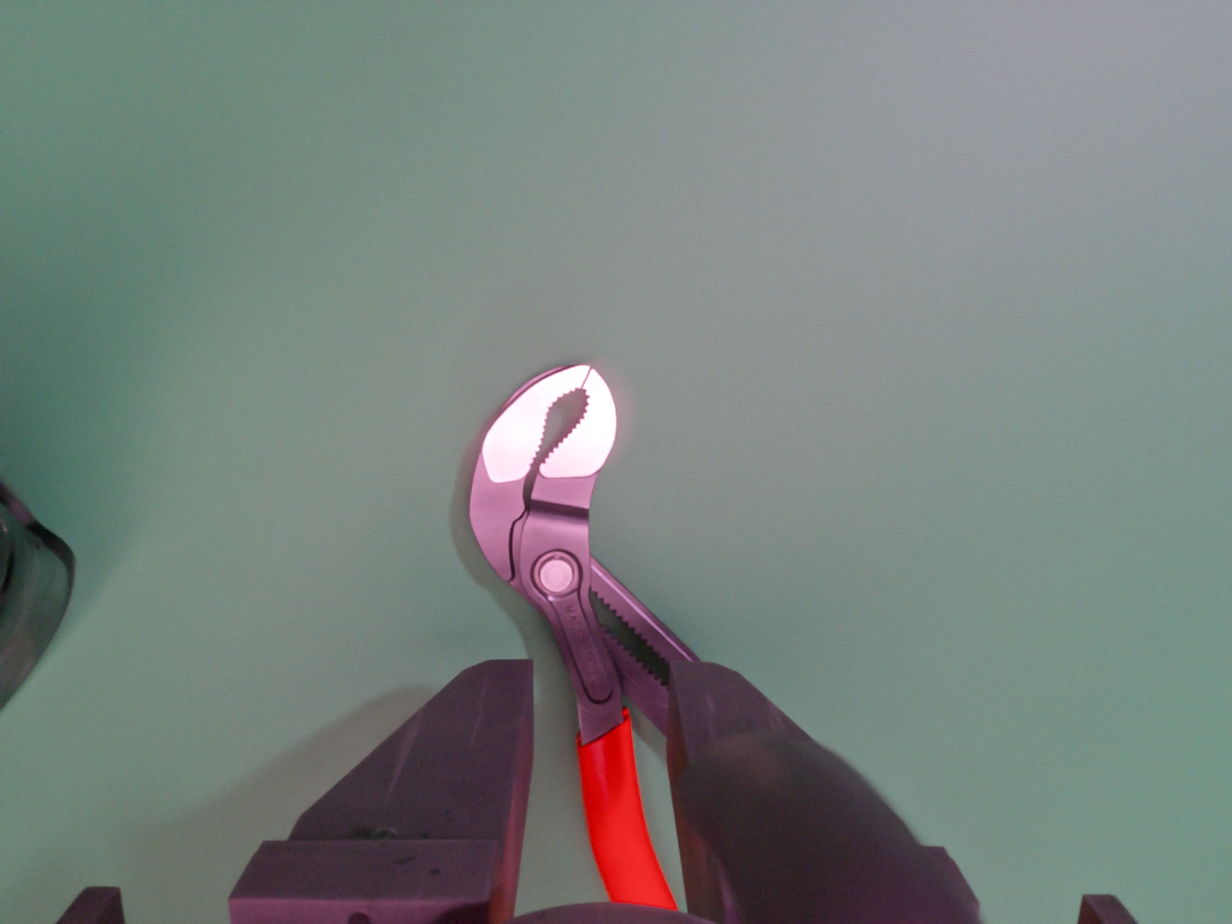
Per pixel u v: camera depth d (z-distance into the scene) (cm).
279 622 23.8
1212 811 26.1
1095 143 24.0
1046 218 24.1
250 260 22.9
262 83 22.5
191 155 22.6
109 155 22.5
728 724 16.9
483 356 23.5
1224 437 25.0
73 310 22.8
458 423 23.6
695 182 23.4
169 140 22.5
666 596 24.4
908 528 24.7
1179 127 24.1
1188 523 25.2
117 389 23.0
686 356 23.8
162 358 23.0
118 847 24.1
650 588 24.4
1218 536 25.3
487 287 23.4
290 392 23.3
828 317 24.0
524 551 22.6
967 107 23.7
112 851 24.1
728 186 23.5
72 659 23.6
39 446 23.0
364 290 23.2
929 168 23.8
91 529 23.3
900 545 24.7
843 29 23.3
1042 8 23.6
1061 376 24.5
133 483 23.3
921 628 25.0
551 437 23.8
